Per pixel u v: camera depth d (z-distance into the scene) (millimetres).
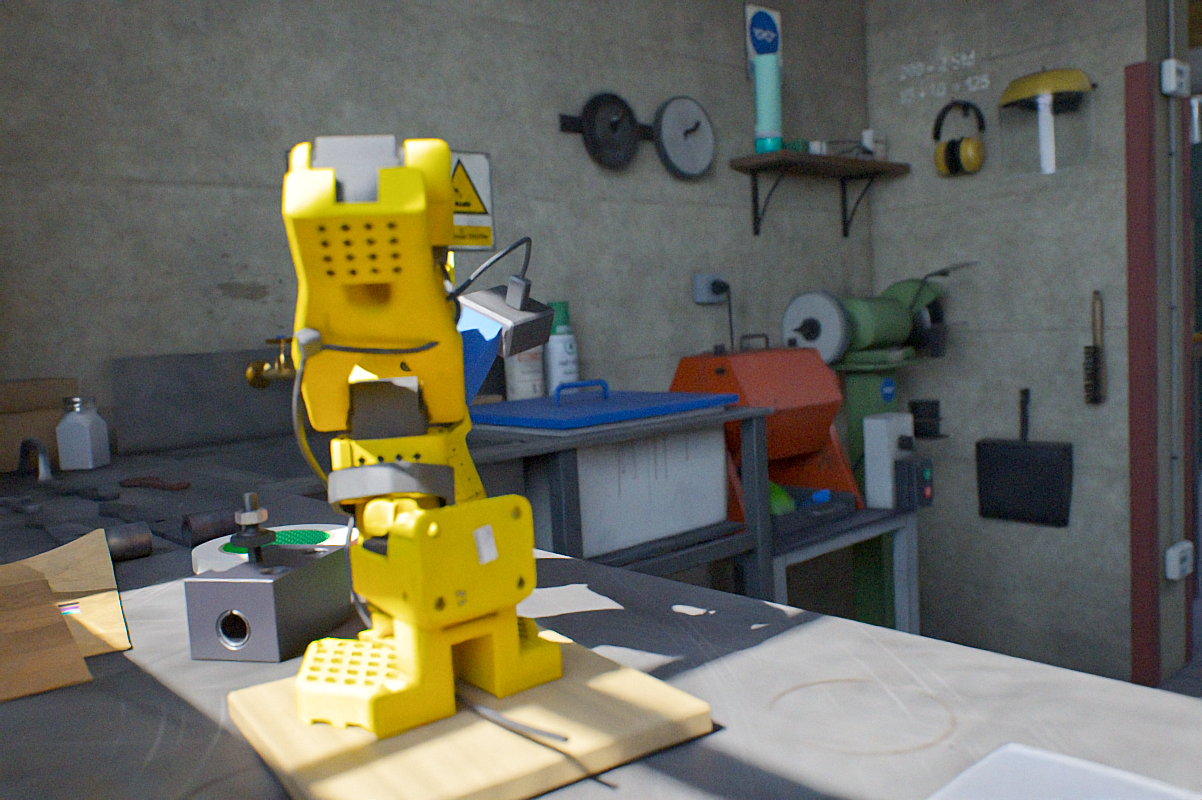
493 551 383
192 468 1412
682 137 2431
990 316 2820
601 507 1627
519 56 2155
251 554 533
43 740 416
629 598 575
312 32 1836
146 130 1646
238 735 410
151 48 1648
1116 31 2499
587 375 2310
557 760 344
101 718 437
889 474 2171
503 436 1587
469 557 377
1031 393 2754
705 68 2553
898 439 2185
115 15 1610
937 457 2989
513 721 356
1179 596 2710
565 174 2250
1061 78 2426
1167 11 2543
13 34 1514
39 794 366
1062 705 394
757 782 344
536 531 1654
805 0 2826
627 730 363
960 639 2991
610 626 526
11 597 647
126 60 1622
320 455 1685
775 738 378
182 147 1685
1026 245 2723
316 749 362
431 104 2010
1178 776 332
